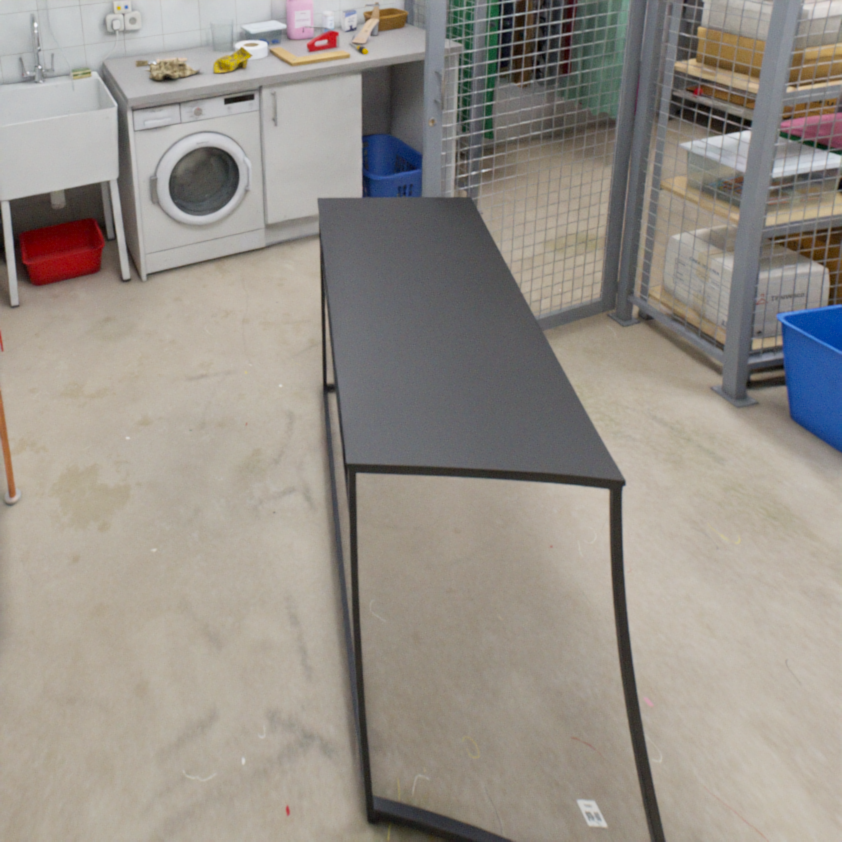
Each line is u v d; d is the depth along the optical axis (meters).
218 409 2.664
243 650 1.919
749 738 1.871
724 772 1.821
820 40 2.440
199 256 3.543
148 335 3.076
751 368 2.633
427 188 2.560
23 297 3.385
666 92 2.771
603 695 1.874
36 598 2.069
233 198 3.471
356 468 1.475
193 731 1.797
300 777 1.734
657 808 1.591
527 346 1.770
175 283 3.418
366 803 1.682
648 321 3.014
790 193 2.690
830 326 2.580
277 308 3.200
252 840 1.675
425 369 1.712
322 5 4.030
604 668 1.914
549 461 1.463
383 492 2.306
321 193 3.632
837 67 2.491
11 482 2.335
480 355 1.747
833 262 2.768
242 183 3.460
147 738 1.795
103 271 3.547
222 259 3.586
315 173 3.592
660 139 2.824
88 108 3.629
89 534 2.227
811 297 2.750
